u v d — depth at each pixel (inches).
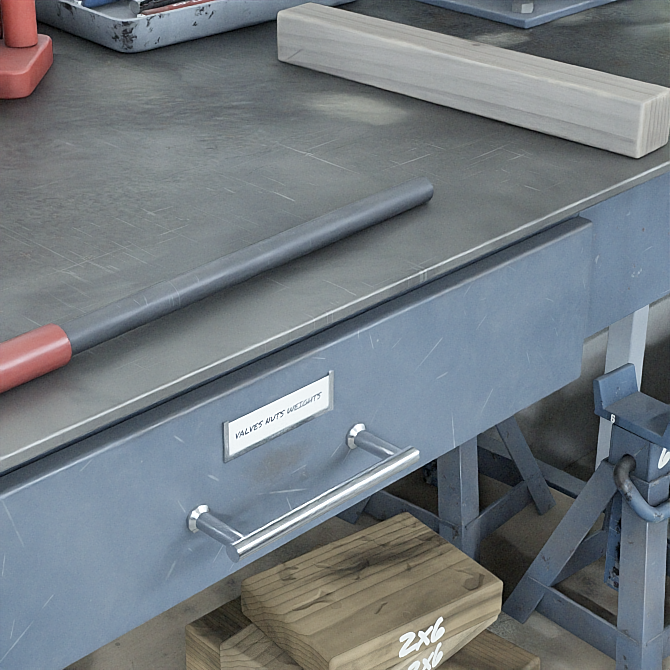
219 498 30.05
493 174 36.74
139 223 33.97
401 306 32.46
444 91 40.90
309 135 39.11
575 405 87.37
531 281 35.51
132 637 60.43
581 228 36.40
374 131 39.41
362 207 33.30
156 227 33.78
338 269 31.86
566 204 35.08
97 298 30.57
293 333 29.52
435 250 32.75
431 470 67.18
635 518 57.47
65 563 27.57
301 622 50.95
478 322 34.50
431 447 34.80
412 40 41.46
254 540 28.84
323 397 31.31
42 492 26.59
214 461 29.58
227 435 29.52
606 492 58.41
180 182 36.17
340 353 31.28
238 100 41.56
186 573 30.08
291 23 43.78
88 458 27.16
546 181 36.35
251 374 29.76
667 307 91.39
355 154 37.90
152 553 29.17
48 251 32.60
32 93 42.00
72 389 27.27
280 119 40.20
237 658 51.86
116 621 29.07
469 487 64.36
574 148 38.36
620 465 57.16
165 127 39.60
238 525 30.75
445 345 33.87
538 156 37.84
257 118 40.26
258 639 52.50
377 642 50.21
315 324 29.91
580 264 36.80
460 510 64.02
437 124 39.91
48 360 27.32
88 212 34.52
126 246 32.85
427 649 52.36
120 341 28.92
